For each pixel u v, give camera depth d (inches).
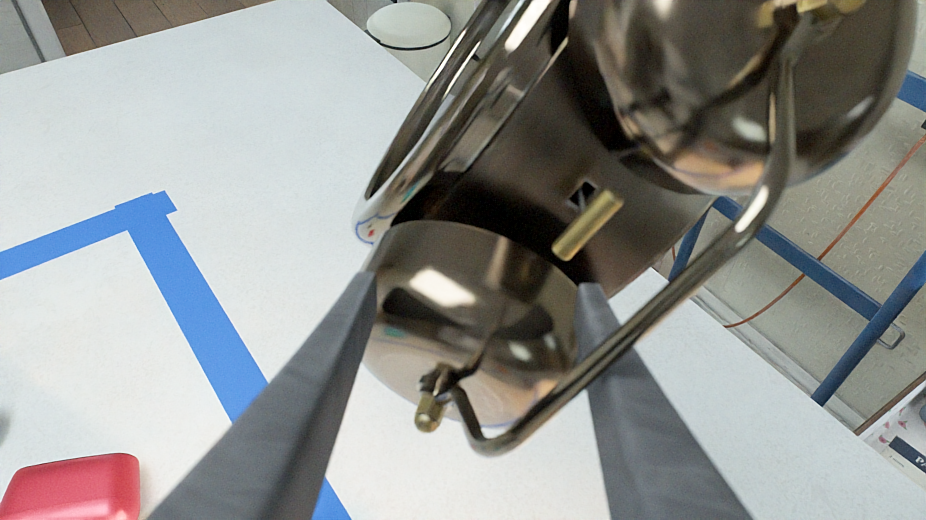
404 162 5.08
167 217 26.14
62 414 20.12
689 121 3.49
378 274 4.70
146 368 21.30
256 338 22.19
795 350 55.09
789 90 3.10
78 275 23.98
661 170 3.89
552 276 4.63
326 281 23.98
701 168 3.68
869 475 19.21
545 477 19.00
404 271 4.56
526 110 4.46
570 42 4.02
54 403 20.37
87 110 31.04
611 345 3.13
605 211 4.20
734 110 3.43
